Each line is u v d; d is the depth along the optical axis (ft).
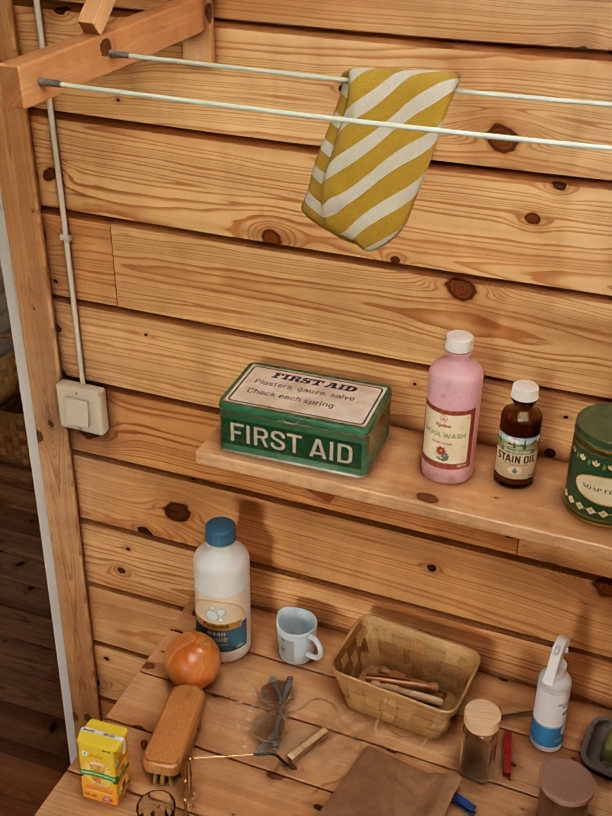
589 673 5.225
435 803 4.687
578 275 4.283
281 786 4.854
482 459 4.706
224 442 4.730
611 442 4.100
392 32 4.101
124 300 5.195
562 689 4.837
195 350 5.180
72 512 5.998
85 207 5.018
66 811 4.746
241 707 5.249
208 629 5.404
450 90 3.274
